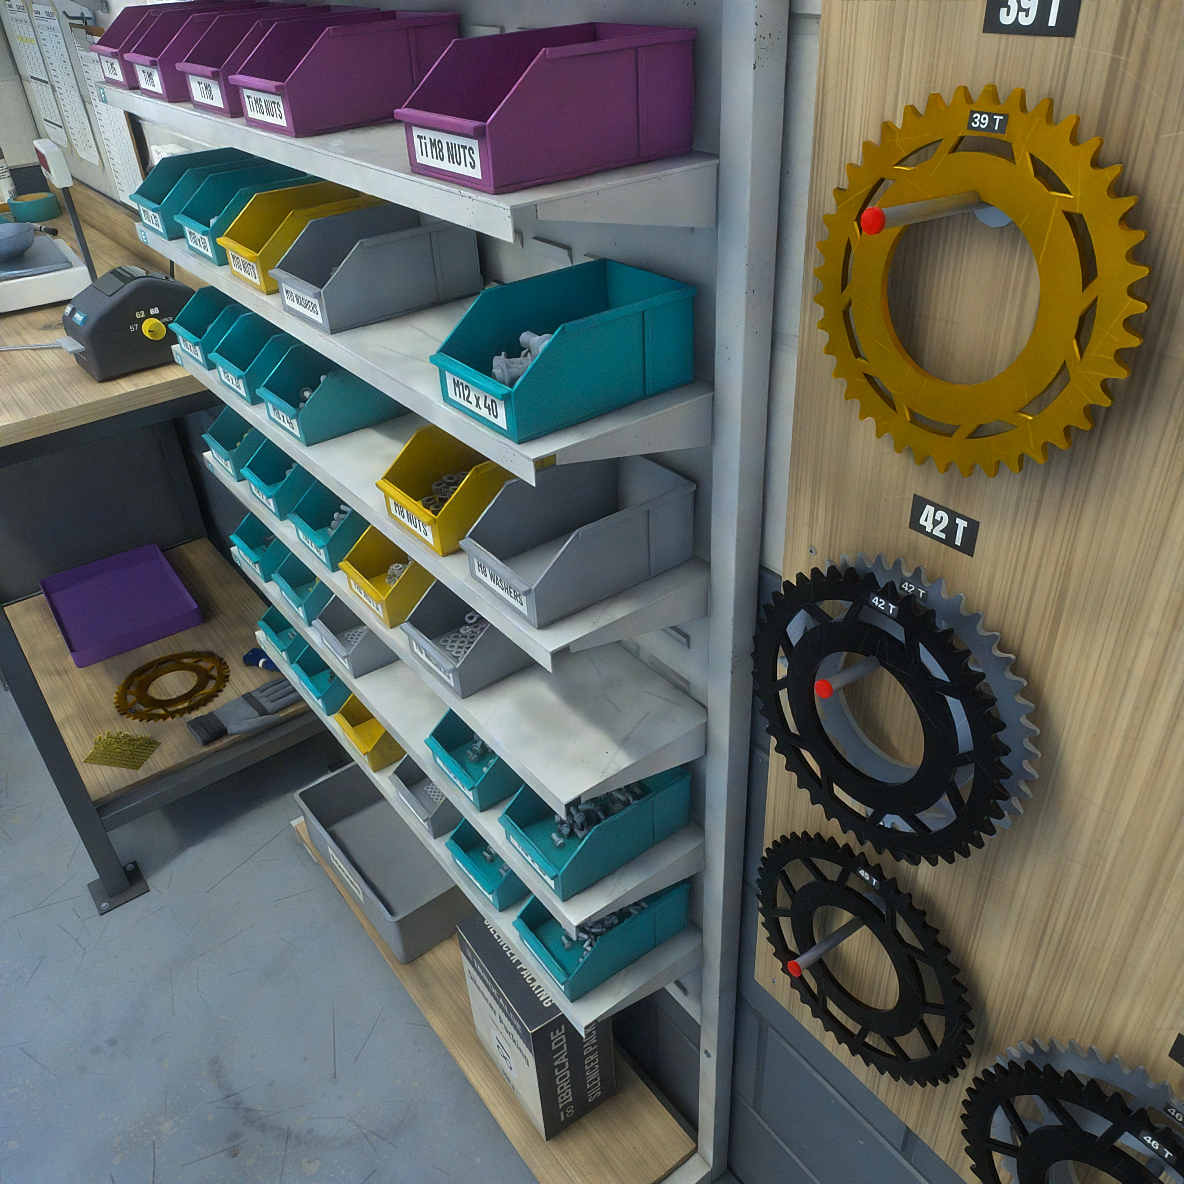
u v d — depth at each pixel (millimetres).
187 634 2205
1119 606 568
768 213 678
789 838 930
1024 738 628
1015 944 740
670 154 682
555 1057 1307
